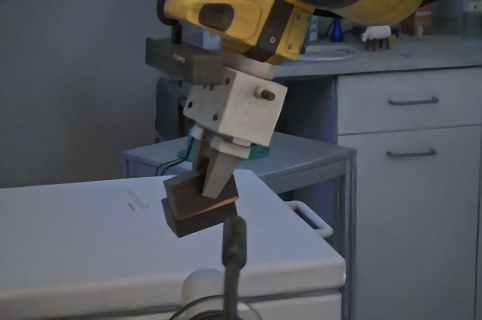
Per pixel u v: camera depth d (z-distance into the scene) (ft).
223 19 3.287
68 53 10.993
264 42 3.314
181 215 3.460
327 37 11.420
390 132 10.204
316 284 5.455
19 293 5.105
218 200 3.493
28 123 11.060
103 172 11.368
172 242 5.719
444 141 10.360
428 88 10.192
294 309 5.458
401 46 10.769
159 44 3.418
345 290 8.789
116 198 6.505
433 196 10.468
